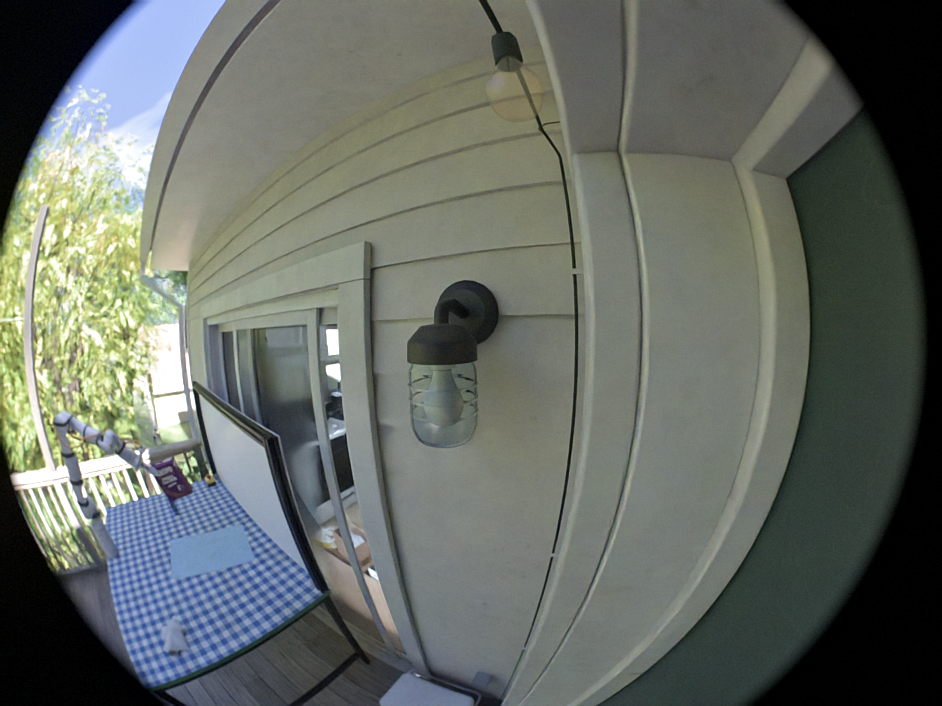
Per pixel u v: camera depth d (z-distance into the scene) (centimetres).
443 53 41.2
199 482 112.4
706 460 9.1
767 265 6.7
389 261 54.0
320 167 64.9
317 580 65.6
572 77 6.5
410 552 58.7
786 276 6.0
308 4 18.1
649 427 10.6
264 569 68.3
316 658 65.1
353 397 57.7
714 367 9.1
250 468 83.2
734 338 8.5
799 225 5.1
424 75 48.9
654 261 10.2
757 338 7.8
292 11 18.3
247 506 98.6
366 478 58.4
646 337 10.7
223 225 107.7
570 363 40.8
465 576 51.7
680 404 9.9
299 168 71.4
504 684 48.8
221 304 98.6
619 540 11.0
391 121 53.5
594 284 12.1
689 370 9.7
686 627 6.7
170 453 126.0
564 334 41.4
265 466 73.9
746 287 8.0
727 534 7.1
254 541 83.2
